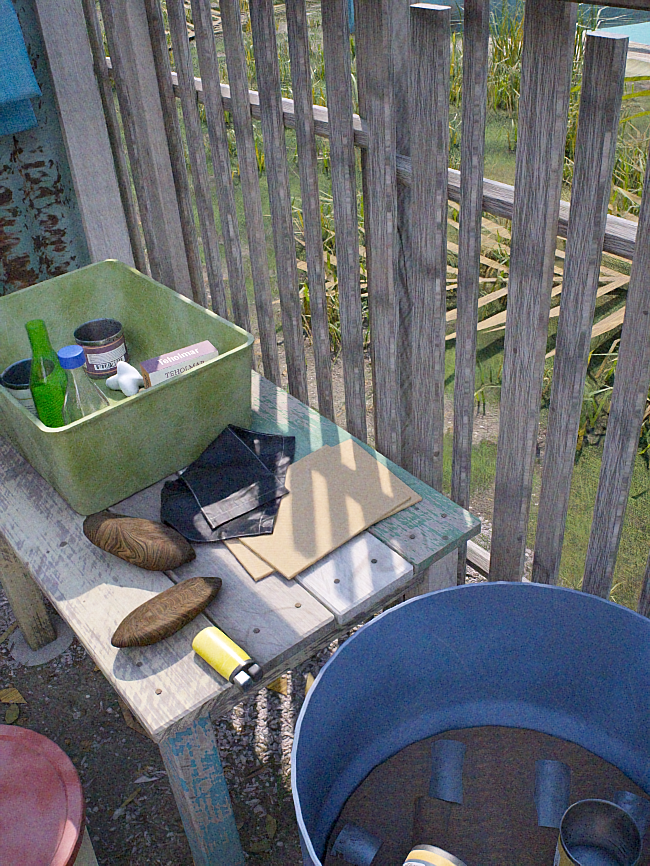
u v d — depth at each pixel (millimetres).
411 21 924
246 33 6295
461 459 1182
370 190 1099
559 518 1073
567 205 904
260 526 1078
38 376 1292
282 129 1218
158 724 867
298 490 1143
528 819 935
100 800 1397
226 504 1120
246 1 7686
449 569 1125
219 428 1221
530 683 994
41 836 995
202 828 1024
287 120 1212
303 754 802
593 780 973
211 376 1160
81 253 1630
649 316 839
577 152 825
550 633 937
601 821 867
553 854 899
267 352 1510
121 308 1485
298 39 1090
